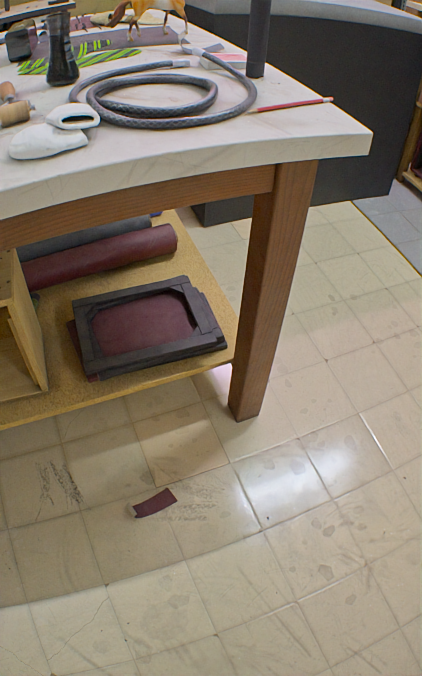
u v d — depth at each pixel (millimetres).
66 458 1142
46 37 953
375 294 1573
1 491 1065
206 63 716
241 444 1195
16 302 825
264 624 892
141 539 1019
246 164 557
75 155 498
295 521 1061
